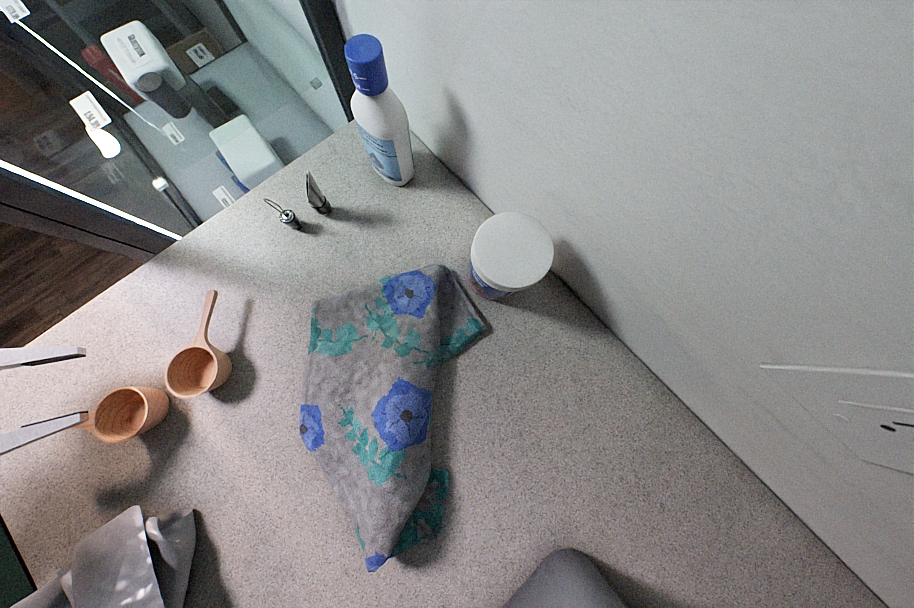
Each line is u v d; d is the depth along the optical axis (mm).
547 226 293
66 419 238
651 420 309
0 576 896
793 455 239
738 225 154
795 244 140
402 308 311
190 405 306
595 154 193
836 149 110
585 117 180
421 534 270
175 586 250
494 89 224
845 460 202
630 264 237
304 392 299
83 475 290
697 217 168
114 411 290
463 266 344
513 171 275
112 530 253
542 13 159
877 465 186
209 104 622
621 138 172
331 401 289
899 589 249
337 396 290
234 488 289
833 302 144
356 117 279
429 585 273
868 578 273
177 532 265
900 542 213
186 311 328
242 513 284
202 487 289
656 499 292
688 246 185
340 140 380
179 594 251
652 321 265
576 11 146
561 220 269
